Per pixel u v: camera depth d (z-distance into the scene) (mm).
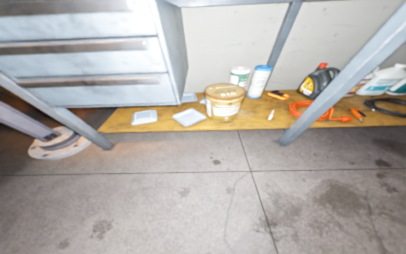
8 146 924
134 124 816
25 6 258
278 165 736
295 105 900
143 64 389
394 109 849
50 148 813
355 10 759
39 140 822
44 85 414
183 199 615
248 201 599
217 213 567
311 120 617
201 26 817
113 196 637
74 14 291
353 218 537
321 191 622
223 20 792
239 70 810
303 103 889
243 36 864
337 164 729
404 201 578
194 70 1065
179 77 530
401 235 492
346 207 568
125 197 631
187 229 528
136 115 864
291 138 762
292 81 1161
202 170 728
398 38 331
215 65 1030
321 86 903
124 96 493
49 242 511
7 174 751
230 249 478
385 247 469
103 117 1162
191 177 699
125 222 553
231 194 625
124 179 703
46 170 762
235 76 845
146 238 511
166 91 474
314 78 912
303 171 703
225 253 471
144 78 397
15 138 987
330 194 611
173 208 588
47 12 266
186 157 800
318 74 906
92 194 648
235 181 674
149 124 815
